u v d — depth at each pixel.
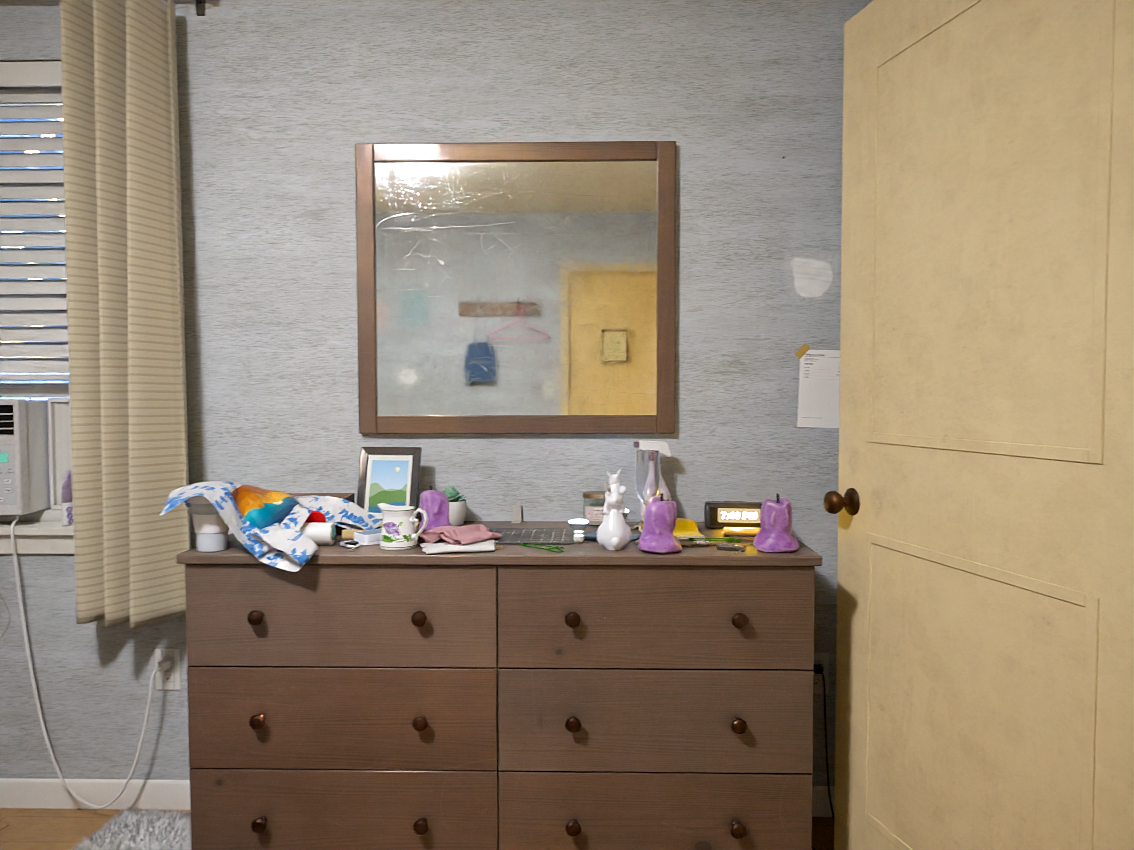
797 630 1.776
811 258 2.212
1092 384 1.245
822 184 2.204
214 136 2.236
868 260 1.811
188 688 1.813
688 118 2.204
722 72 2.197
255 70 2.226
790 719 1.785
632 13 2.196
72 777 2.323
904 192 1.685
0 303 2.311
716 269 2.220
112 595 2.112
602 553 1.791
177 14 2.225
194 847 1.828
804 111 2.197
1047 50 1.325
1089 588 1.259
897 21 1.701
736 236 2.215
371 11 2.212
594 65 2.204
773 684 1.782
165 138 2.148
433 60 2.214
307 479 2.271
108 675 2.308
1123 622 1.202
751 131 2.202
